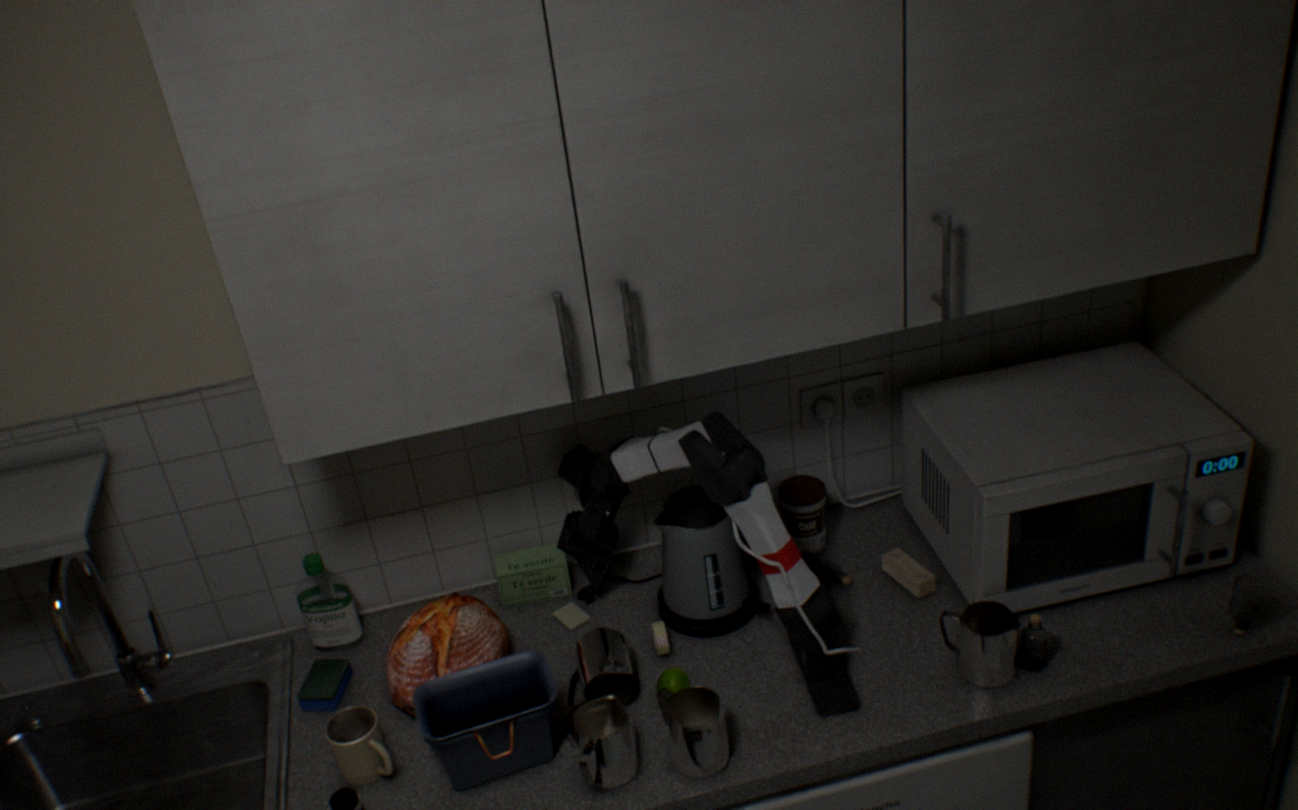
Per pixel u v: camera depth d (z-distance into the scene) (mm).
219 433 2019
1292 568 2048
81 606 2123
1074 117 1737
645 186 1646
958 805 1951
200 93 1463
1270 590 2024
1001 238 1810
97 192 1794
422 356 1697
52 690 2175
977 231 1795
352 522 2160
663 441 1926
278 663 2165
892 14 1603
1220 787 2150
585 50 1538
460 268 1646
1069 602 2058
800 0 1567
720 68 1588
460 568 2261
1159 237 1871
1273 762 2148
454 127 1550
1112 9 1668
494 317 1692
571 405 2140
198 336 1937
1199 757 2094
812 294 1786
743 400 2215
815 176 1694
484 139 1566
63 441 1960
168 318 1911
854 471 2352
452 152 1565
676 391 2174
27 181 1765
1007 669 1897
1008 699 1889
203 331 1934
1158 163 1806
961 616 1920
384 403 1720
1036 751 1990
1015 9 1637
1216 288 2089
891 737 1853
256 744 2202
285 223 1563
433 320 1674
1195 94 1762
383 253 1611
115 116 1747
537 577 2201
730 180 1669
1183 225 1870
